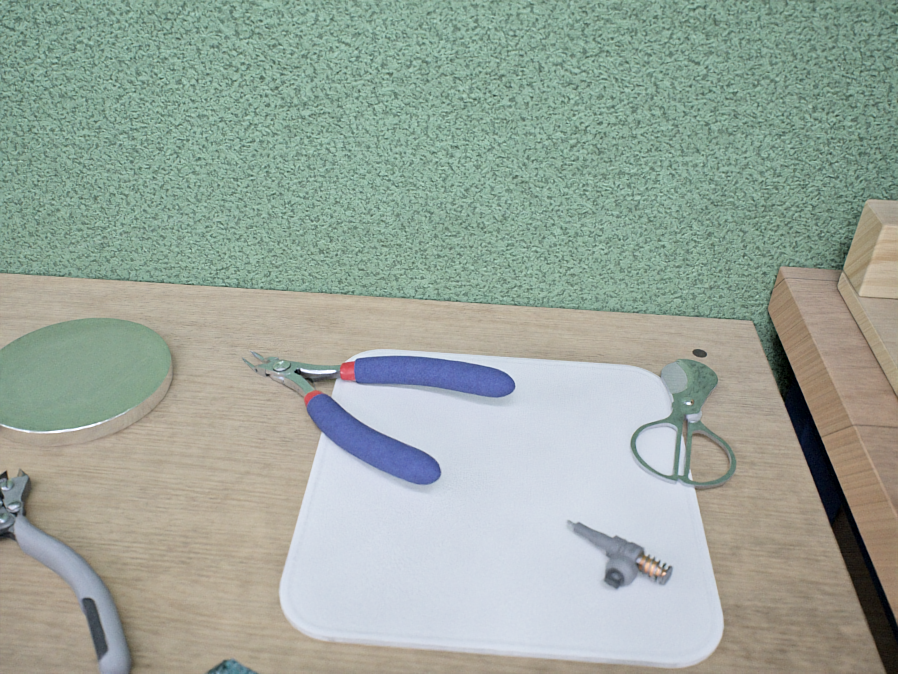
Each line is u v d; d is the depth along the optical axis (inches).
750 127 18.69
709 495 16.42
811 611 14.31
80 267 22.01
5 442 17.01
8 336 19.86
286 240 21.13
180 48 18.57
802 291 19.49
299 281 21.79
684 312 21.51
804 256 20.38
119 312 20.78
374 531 15.29
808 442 20.43
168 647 13.41
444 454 16.93
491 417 17.87
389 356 18.42
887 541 14.22
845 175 19.16
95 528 15.31
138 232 21.29
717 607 14.17
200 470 16.56
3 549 14.85
